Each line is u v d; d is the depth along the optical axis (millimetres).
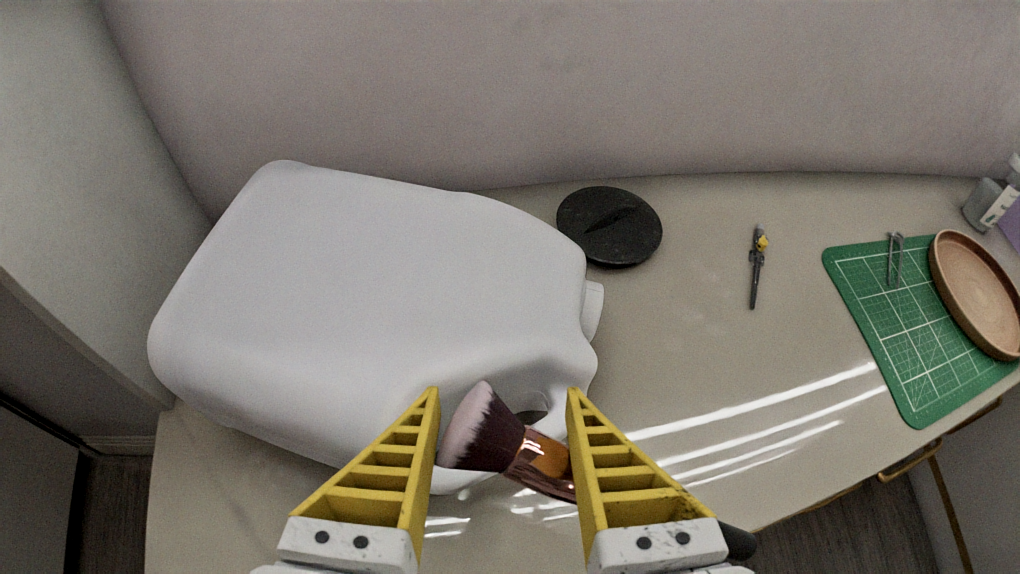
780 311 362
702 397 317
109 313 242
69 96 191
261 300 218
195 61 272
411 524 113
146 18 227
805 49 341
